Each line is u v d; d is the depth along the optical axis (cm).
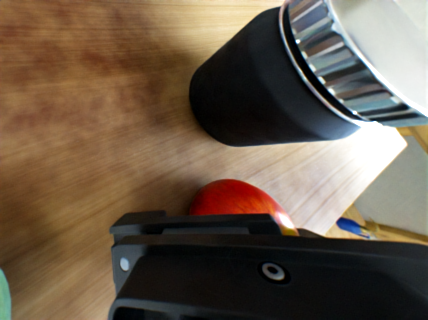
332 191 21.6
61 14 15.5
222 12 25.2
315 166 21.9
